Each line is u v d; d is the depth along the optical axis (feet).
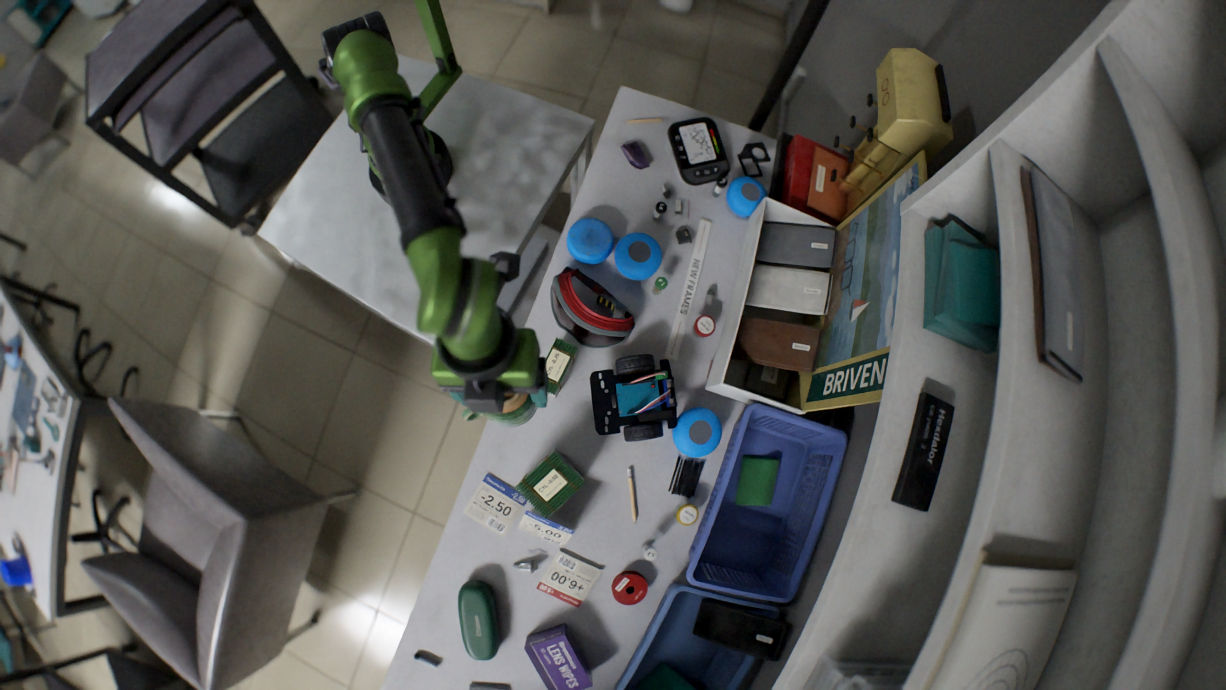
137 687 3.674
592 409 2.622
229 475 3.385
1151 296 0.437
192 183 6.683
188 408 4.444
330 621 4.706
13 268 6.921
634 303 2.768
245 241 6.233
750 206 2.708
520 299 5.106
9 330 3.483
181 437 3.492
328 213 3.046
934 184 1.147
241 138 6.024
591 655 2.211
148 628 2.607
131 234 6.562
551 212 5.971
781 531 2.305
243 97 4.358
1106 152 0.519
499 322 1.258
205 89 4.402
